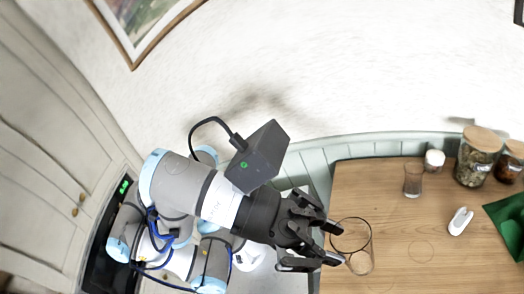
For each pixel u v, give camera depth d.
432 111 0.488
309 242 0.259
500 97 0.390
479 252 0.461
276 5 0.167
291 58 0.338
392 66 0.372
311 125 0.547
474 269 0.445
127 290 0.456
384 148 0.624
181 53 0.176
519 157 0.436
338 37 0.295
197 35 0.150
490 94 0.392
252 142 0.145
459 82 0.385
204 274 0.345
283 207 0.257
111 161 0.273
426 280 0.449
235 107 0.444
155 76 0.186
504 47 0.231
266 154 0.142
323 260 0.283
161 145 0.470
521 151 0.432
